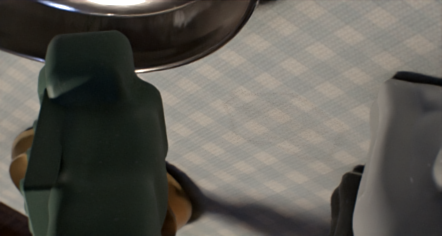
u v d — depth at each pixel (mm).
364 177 353
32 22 377
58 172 179
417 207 331
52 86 194
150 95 200
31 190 176
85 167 182
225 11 328
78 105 193
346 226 405
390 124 347
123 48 199
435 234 330
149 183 180
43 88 201
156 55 355
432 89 350
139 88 200
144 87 200
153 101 199
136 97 198
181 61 345
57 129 189
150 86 201
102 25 371
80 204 173
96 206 173
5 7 378
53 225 171
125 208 172
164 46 353
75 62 194
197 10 345
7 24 378
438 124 344
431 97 349
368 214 334
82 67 193
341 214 411
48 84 194
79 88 194
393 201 332
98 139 187
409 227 329
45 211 179
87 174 181
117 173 181
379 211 332
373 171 340
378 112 363
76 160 182
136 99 198
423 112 350
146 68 356
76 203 174
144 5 362
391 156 340
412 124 348
